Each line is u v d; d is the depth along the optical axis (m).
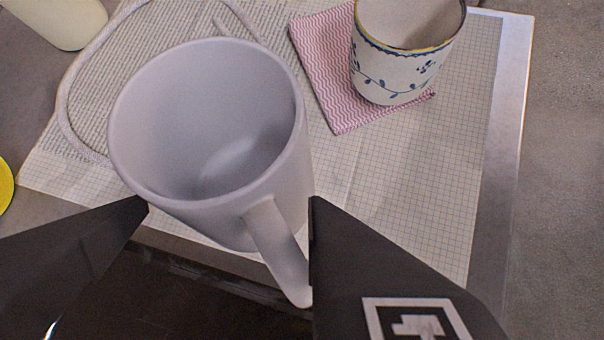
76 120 0.318
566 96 1.128
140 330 0.246
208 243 0.266
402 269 0.075
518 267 0.966
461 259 0.244
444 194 0.261
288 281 0.110
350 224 0.101
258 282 0.235
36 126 0.321
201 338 0.240
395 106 0.275
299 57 0.314
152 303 0.251
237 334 0.238
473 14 0.315
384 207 0.262
